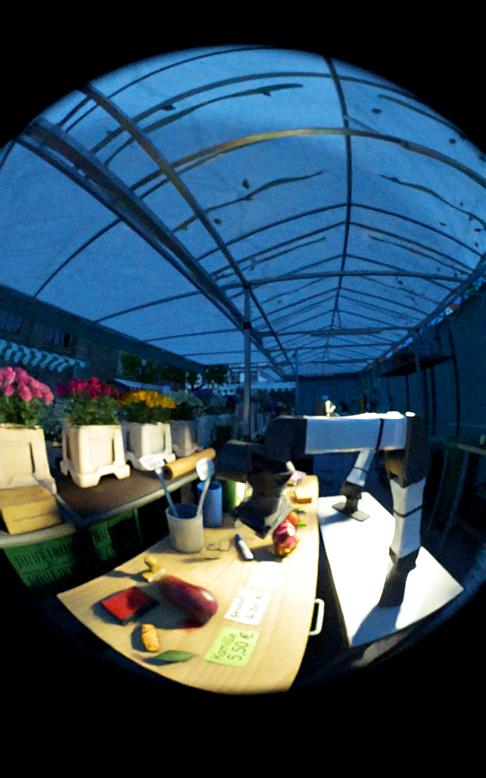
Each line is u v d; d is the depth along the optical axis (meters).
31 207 0.495
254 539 0.499
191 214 1.117
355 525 0.539
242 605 0.218
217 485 0.658
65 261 1.184
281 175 0.931
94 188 0.595
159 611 0.168
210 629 0.140
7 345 2.345
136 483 0.764
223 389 13.261
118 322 2.795
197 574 0.320
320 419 0.295
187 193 0.789
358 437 0.279
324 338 4.777
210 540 0.488
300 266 2.043
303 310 3.059
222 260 1.678
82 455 0.630
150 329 3.139
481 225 0.424
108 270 1.494
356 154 0.690
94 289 1.763
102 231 0.989
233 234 1.427
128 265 1.481
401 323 2.731
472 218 0.458
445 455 0.963
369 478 2.477
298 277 1.671
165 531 0.932
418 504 0.224
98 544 0.403
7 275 0.997
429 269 1.375
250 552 0.429
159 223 0.933
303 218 1.382
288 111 0.426
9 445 0.333
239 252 1.630
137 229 1.000
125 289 1.866
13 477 0.299
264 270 1.954
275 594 0.250
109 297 1.989
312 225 1.462
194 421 1.481
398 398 3.522
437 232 0.891
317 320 3.624
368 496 0.751
